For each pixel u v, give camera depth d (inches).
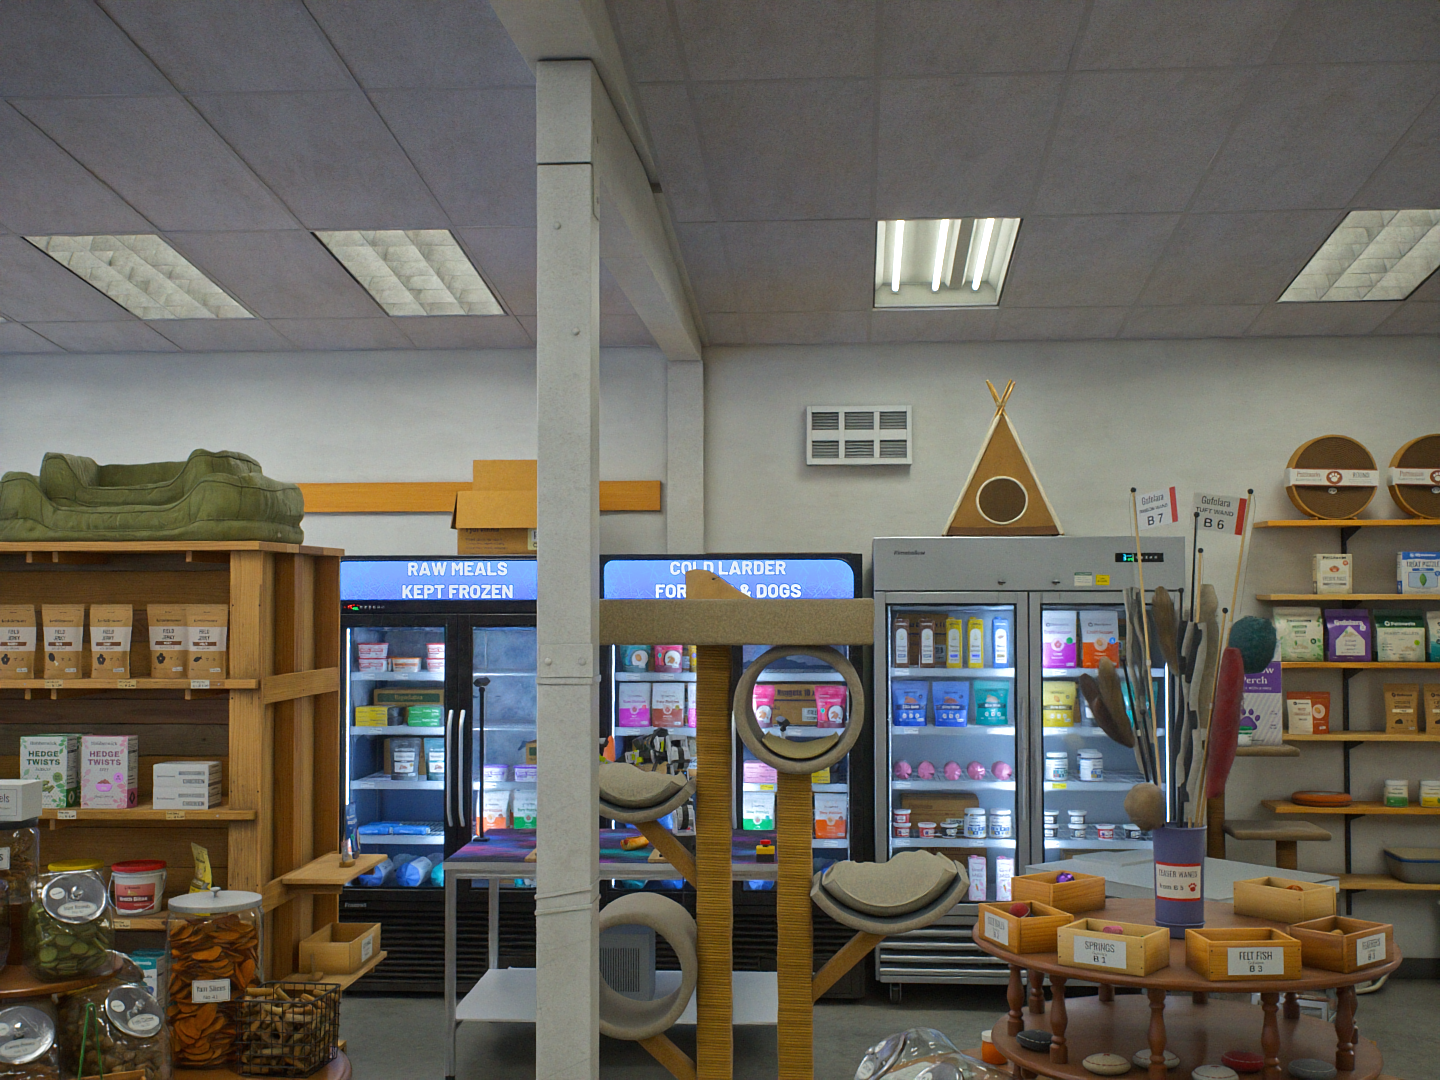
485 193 253.42
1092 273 288.28
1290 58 206.84
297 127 229.87
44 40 205.03
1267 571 324.30
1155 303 304.92
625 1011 210.17
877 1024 285.50
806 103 220.67
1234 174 243.82
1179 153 236.40
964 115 224.01
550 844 191.03
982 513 301.20
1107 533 326.86
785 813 206.51
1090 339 327.28
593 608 193.06
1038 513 299.78
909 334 325.42
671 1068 207.35
